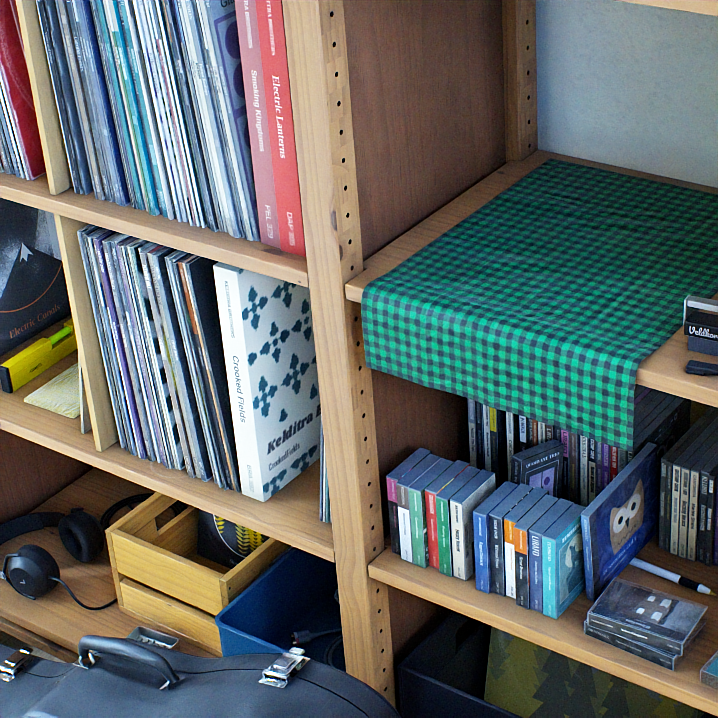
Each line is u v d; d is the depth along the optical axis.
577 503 1.967
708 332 1.559
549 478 1.932
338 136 1.675
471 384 1.692
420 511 1.880
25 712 2.069
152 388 2.080
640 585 1.868
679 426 1.970
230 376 1.984
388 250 1.807
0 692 2.229
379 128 1.766
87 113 1.921
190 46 1.773
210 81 1.777
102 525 2.673
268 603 2.342
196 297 1.960
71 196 1.986
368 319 1.738
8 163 2.051
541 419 1.656
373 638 1.995
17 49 1.985
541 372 1.627
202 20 1.741
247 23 1.706
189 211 1.885
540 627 1.818
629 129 1.961
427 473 1.895
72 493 2.757
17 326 2.432
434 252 1.793
